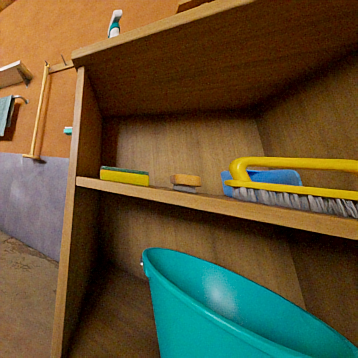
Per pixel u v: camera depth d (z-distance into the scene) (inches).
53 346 9.15
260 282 13.96
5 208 33.97
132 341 11.02
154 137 22.03
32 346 12.49
